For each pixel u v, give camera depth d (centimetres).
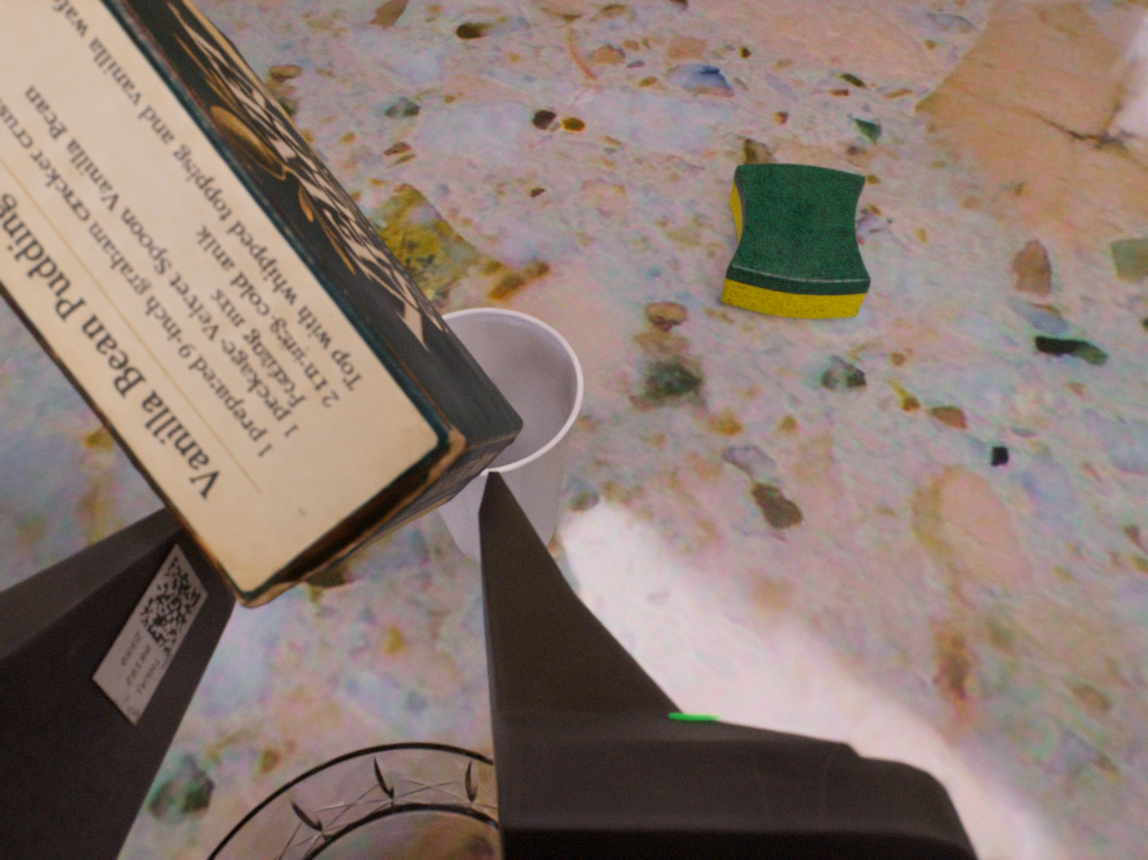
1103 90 52.5
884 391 39.5
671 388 39.8
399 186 48.4
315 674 32.2
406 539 35.4
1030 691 31.5
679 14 58.3
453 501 28.4
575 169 49.1
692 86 53.5
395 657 32.5
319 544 9.6
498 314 29.3
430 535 35.5
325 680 32.1
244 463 9.5
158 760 10.4
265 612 33.7
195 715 31.4
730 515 35.9
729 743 5.1
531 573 9.5
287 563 9.6
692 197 47.5
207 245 9.4
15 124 9.5
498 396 16.4
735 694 31.5
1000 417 38.6
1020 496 36.2
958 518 35.6
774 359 40.7
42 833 8.5
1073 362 40.3
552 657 7.9
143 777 10.1
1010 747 30.3
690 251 45.0
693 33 57.0
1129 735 30.5
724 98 52.8
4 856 8.1
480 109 52.5
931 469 37.0
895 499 36.2
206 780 30.1
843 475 36.9
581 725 6.0
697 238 45.6
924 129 50.7
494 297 43.3
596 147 50.2
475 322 29.6
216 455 9.5
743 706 31.3
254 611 33.7
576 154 49.8
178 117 9.4
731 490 36.6
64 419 39.3
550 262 44.7
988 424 38.4
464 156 49.9
